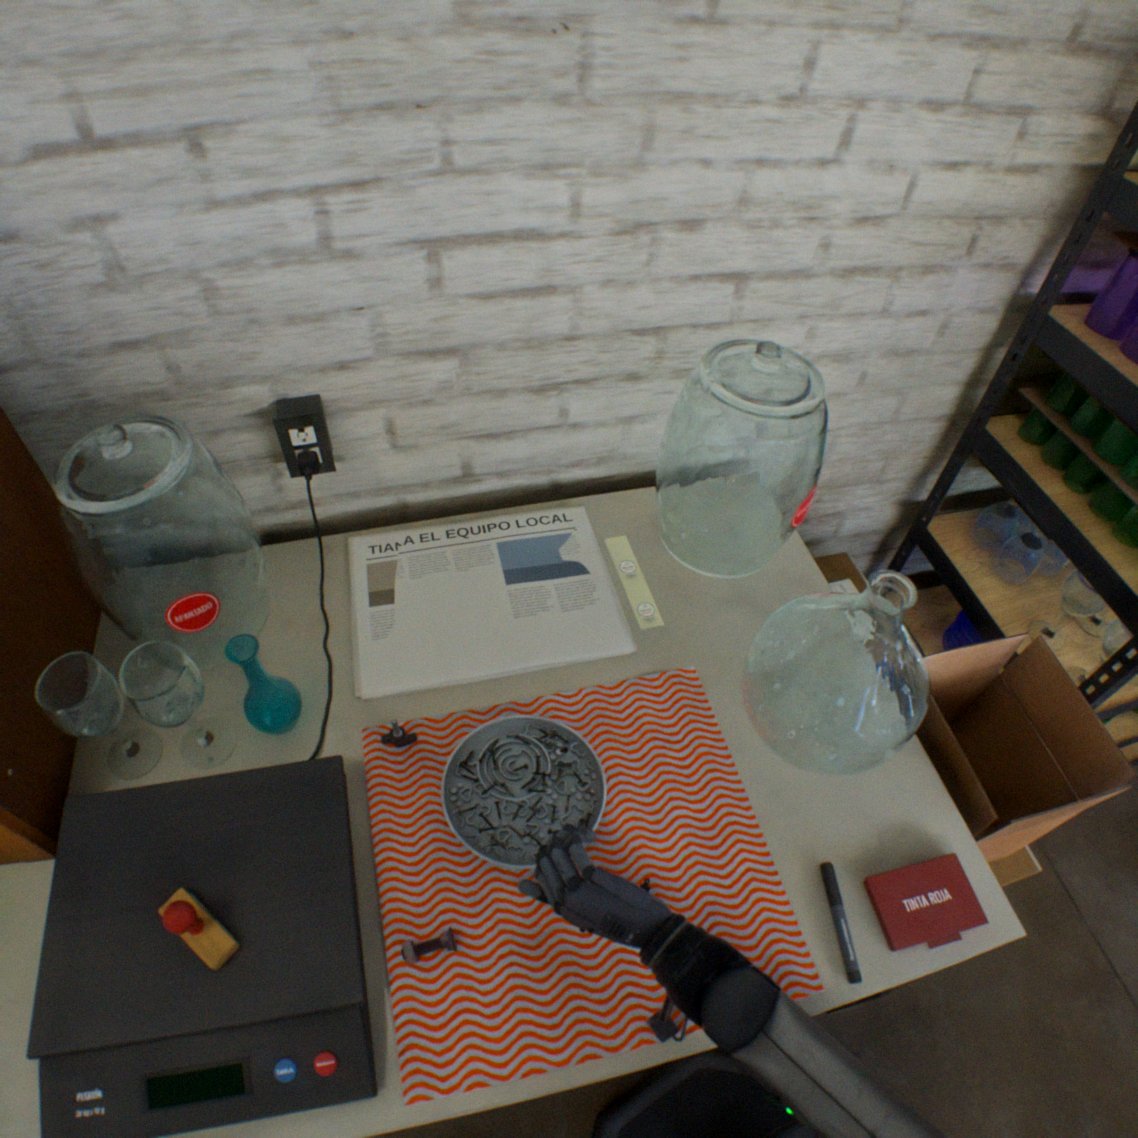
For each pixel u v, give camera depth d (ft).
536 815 2.694
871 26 2.520
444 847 2.636
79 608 3.091
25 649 2.581
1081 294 3.855
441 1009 2.250
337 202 2.621
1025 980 4.811
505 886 2.544
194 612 2.739
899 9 2.483
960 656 3.199
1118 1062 4.406
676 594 3.489
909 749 2.935
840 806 2.767
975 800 2.714
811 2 2.403
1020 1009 4.677
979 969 4.879
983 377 4.233
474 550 3.598
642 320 3.378
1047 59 2.731
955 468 4.422
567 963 2.364
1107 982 4.772
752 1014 1.824
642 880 2.567
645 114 2.641
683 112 2.649
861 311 3.635
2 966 2.243
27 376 2.805
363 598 3.384
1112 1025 4.571
